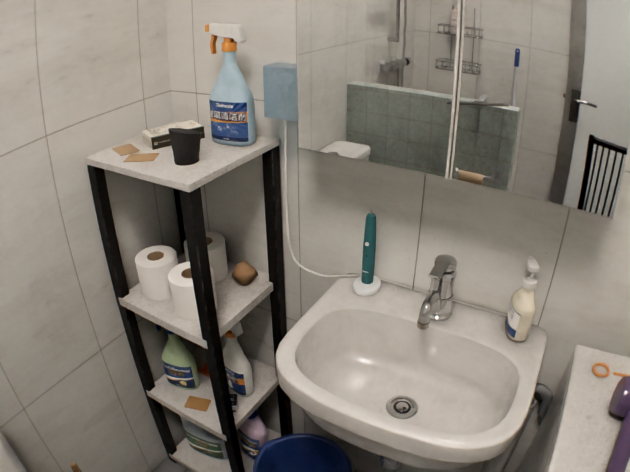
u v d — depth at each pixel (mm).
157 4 1103
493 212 938
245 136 1046
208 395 1359
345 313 1056
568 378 815
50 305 1034
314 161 1103
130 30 1056
